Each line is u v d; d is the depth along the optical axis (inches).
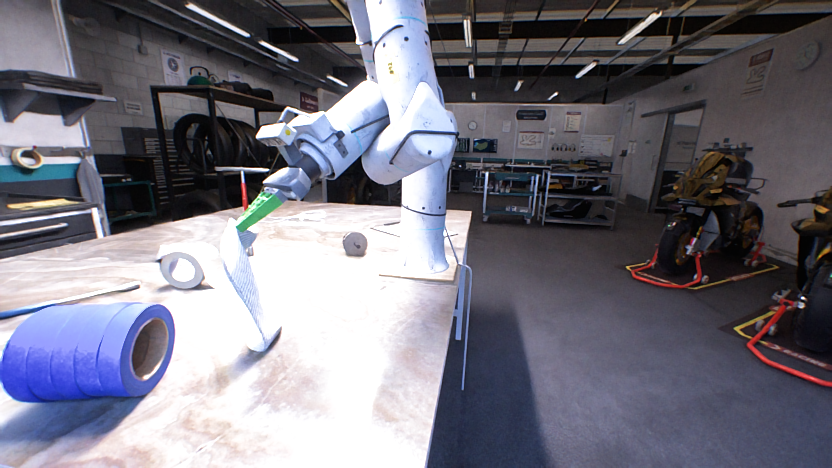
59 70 70.84
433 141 21.83
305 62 405.53
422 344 23.47
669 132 278.18
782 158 170.25
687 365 78.85
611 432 58.95
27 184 67.11
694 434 59.08
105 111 194.19
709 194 125.14
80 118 75.06
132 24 205.42
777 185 172.05
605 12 282.66
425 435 15.95
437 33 307.69
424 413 17.29
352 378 19.76
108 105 195.53
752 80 192.66
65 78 63.31
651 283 127.68
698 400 67.47
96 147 190.96
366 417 16.91
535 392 68.30
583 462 53.00
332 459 14.57
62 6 171.18
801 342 82.42
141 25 210.79
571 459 53.46
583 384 71.15
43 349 15.39
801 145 160.77
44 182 69.73
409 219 35.64
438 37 308.38
